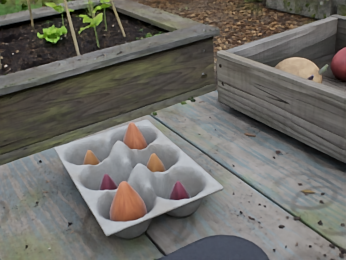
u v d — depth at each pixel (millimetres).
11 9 3804
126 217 352
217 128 517
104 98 1775
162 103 1938
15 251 364
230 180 425
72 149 449
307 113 431
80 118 1752
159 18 2160
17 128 1630
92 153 437
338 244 342
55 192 432
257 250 319
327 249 337
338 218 366
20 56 2006
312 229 362
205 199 403
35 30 2394
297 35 567
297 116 444
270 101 470
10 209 414
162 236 365
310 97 421
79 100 1720
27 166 478
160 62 1851
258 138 489
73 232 378
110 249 356
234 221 373
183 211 368
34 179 455
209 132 510
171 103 1964
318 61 610
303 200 390
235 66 500
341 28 602
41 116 1662
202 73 1990
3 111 1579
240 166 444
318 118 421
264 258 312
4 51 2091
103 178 398
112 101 1800
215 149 476
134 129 445
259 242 349
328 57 619
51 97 1655
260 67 466
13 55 2038
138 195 359
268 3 3977
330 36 605
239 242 328
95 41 2115
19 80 1572
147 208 376
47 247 365
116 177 421
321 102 411
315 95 415
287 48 565
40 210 409
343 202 383
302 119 439
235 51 518
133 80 1815
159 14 2228
